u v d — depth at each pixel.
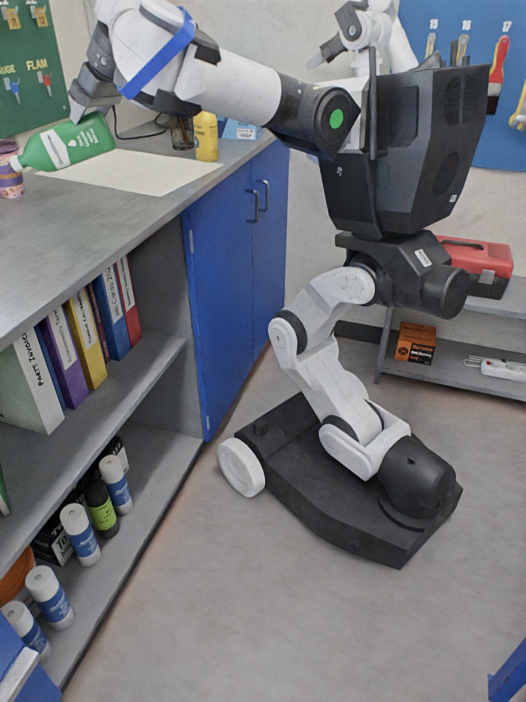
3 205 1.069
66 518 1.165
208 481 1.643
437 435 1.812
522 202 1.724
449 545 1.447
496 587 1.341
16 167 1.026
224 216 1.386
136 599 1.318
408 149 0.849
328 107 0.764
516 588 1.338
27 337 0.966
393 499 1.326
